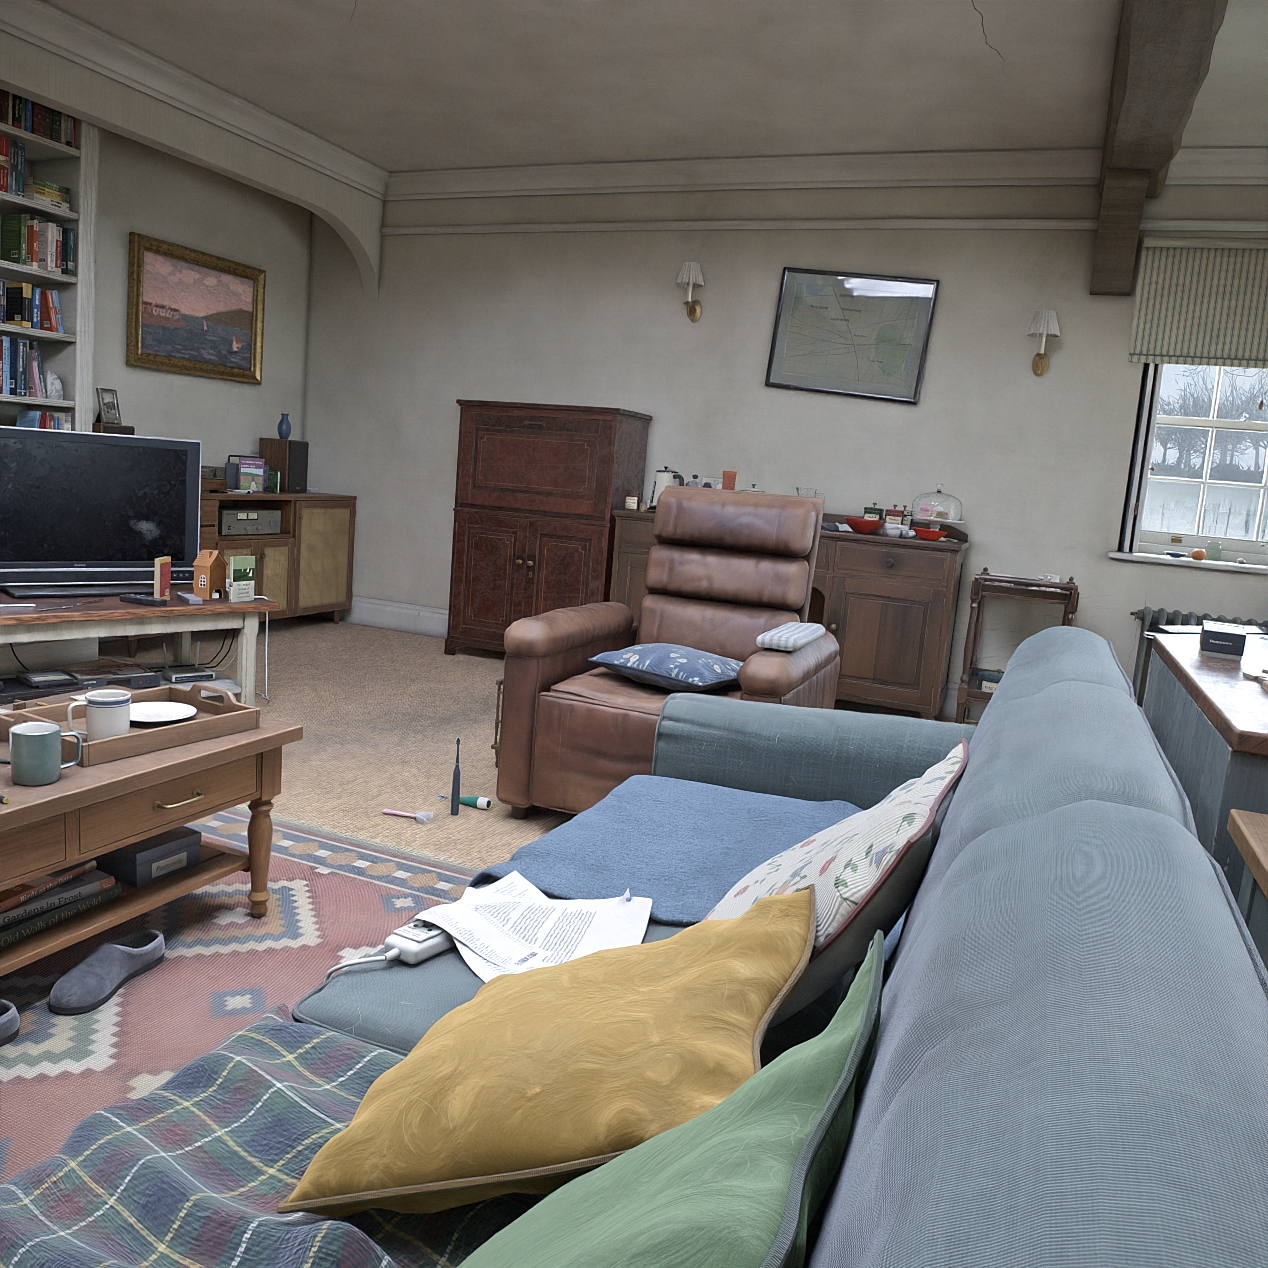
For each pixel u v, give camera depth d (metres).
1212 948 0.509
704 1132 0.604
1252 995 0.472
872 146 4.733
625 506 5.138
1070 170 4.576
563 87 4.320
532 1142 0.749
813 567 3.466
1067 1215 0.306
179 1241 0.779
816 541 3.468
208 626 3.815
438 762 3.604
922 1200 0.354
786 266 5.150
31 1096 1.582
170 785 1.968
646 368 5.493
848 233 5.017
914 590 4.616
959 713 4.376
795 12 3.440
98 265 4.871
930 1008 0.508
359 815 3.007
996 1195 0.335
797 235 5.112
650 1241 0.432
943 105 4.148
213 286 5.542
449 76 4.289
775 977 0.909
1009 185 4.709
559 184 5.535
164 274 5.225
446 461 6.027
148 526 3.948
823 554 4.751
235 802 2.144
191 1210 0.797
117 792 1.809
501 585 5.452
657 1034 0.826
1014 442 4.831
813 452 5.201
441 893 2.501
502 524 5.407
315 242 6.218
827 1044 0.614
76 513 3.758
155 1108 0.951
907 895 0.972
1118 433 4.654
